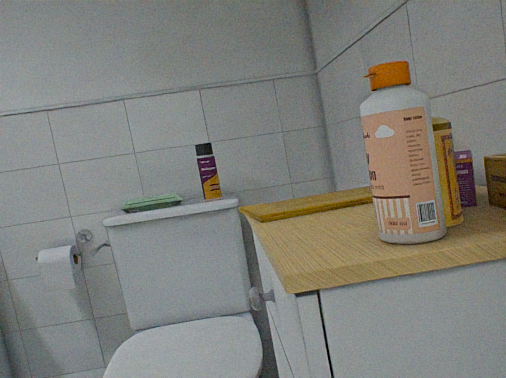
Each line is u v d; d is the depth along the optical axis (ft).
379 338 1.193
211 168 4.493
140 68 4.756
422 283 1.187
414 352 1.205
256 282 5.079
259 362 3.160
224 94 4.843
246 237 5.018
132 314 4.372
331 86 4.428
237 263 4.390
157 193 4.895
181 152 4.870
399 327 1.194
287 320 1.520
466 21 2.084
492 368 1.227
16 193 4.782
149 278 4.339
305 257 1.272
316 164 4.996
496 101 1.978
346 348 1.189
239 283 4.415
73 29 4.666
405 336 1.198
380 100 1.208
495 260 1.196
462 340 1.212
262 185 4.973
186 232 4.314
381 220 1.286
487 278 1.199
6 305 4.893
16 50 4.645
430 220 1.223
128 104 4.778
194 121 4.848
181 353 3.409
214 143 4.887
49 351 4.979
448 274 1.190
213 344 3.489
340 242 1.391
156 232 4.291
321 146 4.980
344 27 3.755
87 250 4.899
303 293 1.190
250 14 4.786
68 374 5.021
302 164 4.984
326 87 4.611
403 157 1.204
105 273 4.939
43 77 4.691
